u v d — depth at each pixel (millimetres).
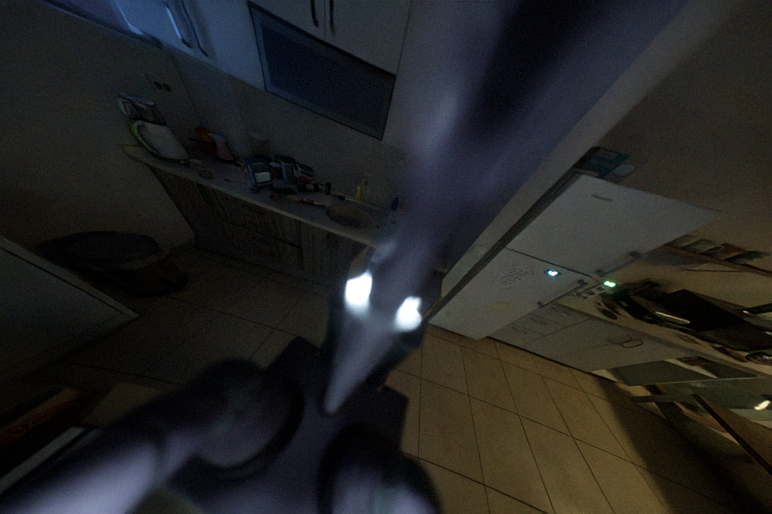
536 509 1184
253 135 1529
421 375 1528
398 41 960
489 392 1599
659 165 1272
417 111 1104
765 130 1146
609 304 1621
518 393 1677
